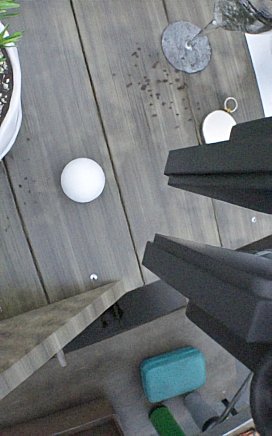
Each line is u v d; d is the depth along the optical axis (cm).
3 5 13.5
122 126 34.6
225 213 39.7
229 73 38.0
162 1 34.8
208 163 5.2
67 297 34.5
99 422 98.1
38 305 33.6
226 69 37.8
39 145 32.1
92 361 95.6
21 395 89.5
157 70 35.1
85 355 94.7
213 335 5.3
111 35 33.1
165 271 5.8
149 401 103.5
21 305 33.0
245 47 38.4
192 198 38.0
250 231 41.2
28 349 25.3
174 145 36.7
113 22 33.0
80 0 31.6
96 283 35.4
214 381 111.3
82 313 30.4
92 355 95.4
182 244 5.8
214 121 36.9
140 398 102.3
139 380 101.4
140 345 100.1
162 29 34.8
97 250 35.1
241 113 39.1
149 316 133.3
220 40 37.2
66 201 33.5
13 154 31.3
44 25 30.8
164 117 35.9
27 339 27.1
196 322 5.9
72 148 33.1
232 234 40.3
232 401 60.7
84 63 32.6
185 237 38.2
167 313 102.7
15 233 32.2
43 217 32.9
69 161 33.2
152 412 102.6
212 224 39.2
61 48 31.6
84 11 31.9
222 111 37.2
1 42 16.5
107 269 35.6
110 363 97.5
